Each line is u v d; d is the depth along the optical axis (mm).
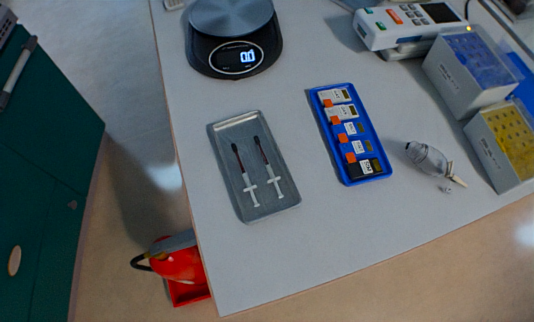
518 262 1087
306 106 442
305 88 454
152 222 1200
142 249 1162
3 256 699
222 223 383
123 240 1176
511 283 1059
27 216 801
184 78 469
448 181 395
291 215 385
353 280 1100
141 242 1172
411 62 474
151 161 1297
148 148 1321
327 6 529
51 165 913
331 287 1094
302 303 1078
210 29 466
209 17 481
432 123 429
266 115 438
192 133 431
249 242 374
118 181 1269
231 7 493
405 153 412
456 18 434
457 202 384
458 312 1035
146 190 1250
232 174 403
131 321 1064
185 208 1217
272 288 354
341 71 466
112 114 1399
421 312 1046
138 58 1530
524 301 1029
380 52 482
